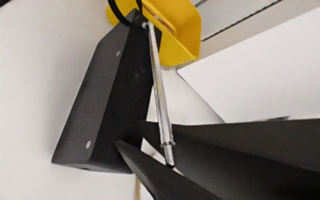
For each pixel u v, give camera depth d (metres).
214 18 0.395
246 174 0.060
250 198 0.066
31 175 0.123
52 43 0.155
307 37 0.180
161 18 0.254
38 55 0.145
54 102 0.145
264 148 0.053
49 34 0.155
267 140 0.055
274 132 0.057
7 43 0.132
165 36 0.198
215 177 0.073
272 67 0.218
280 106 0.265
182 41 0.266
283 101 0.256
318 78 0.212
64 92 0.152
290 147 0.051
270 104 0.268
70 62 0.162
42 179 0.127
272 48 0.199
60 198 0.131
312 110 0.254
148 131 0.087
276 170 0.051
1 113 0.120
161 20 0.255
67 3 0.174
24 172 0.121
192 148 0.071
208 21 0.404
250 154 0.054
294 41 0.186
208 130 0.068
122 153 0.078
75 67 0.164
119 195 0.163
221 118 0.338
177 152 0.080
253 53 0.210
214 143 0.062
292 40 0.186
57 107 0.145
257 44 0.200
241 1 0.354
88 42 0.180
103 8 0.204
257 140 0.056
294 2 0.182
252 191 0.063
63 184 0.135
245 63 0.224
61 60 0.157
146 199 0.172
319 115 0.544
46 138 0.135
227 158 0.062
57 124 0.142
